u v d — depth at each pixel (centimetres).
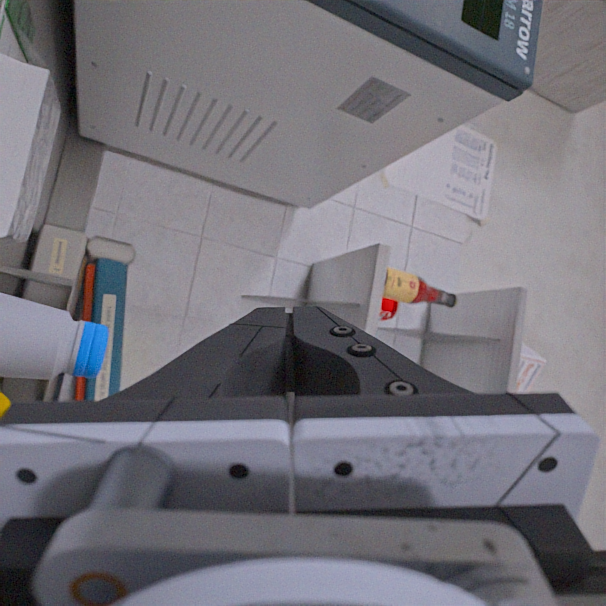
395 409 7.2
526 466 7.0
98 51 54.7
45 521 7.0
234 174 83.8
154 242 87.1
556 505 7.2
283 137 67.2
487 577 5.0
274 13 43.9
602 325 134.7
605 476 131.9
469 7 44.6
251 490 7.0
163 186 88.3
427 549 5.2
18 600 6.5
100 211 83.9
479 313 95.7
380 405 7.3
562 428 6.8
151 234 87.0
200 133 70.5
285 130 65.1
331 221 101.7
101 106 67.7
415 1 42.2
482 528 5.5
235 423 6.9
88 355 32.8
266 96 57.7
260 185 86.8
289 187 85.3
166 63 54.7
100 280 72.2
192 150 77.0
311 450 6.7
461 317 100.1
